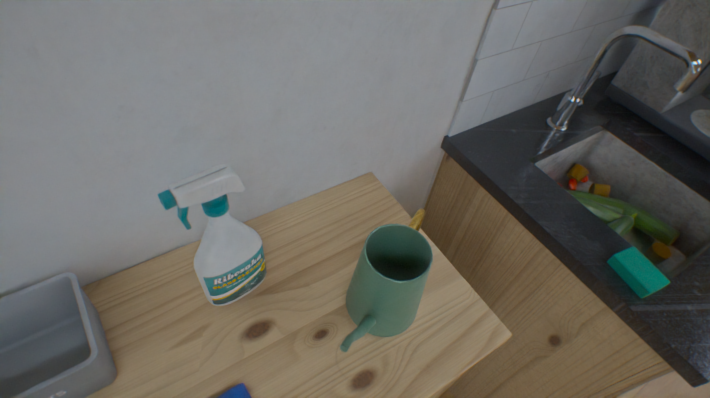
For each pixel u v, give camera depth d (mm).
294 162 722
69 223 554
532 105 1062
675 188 990
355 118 729
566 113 966
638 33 781
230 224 536
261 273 653
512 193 845
